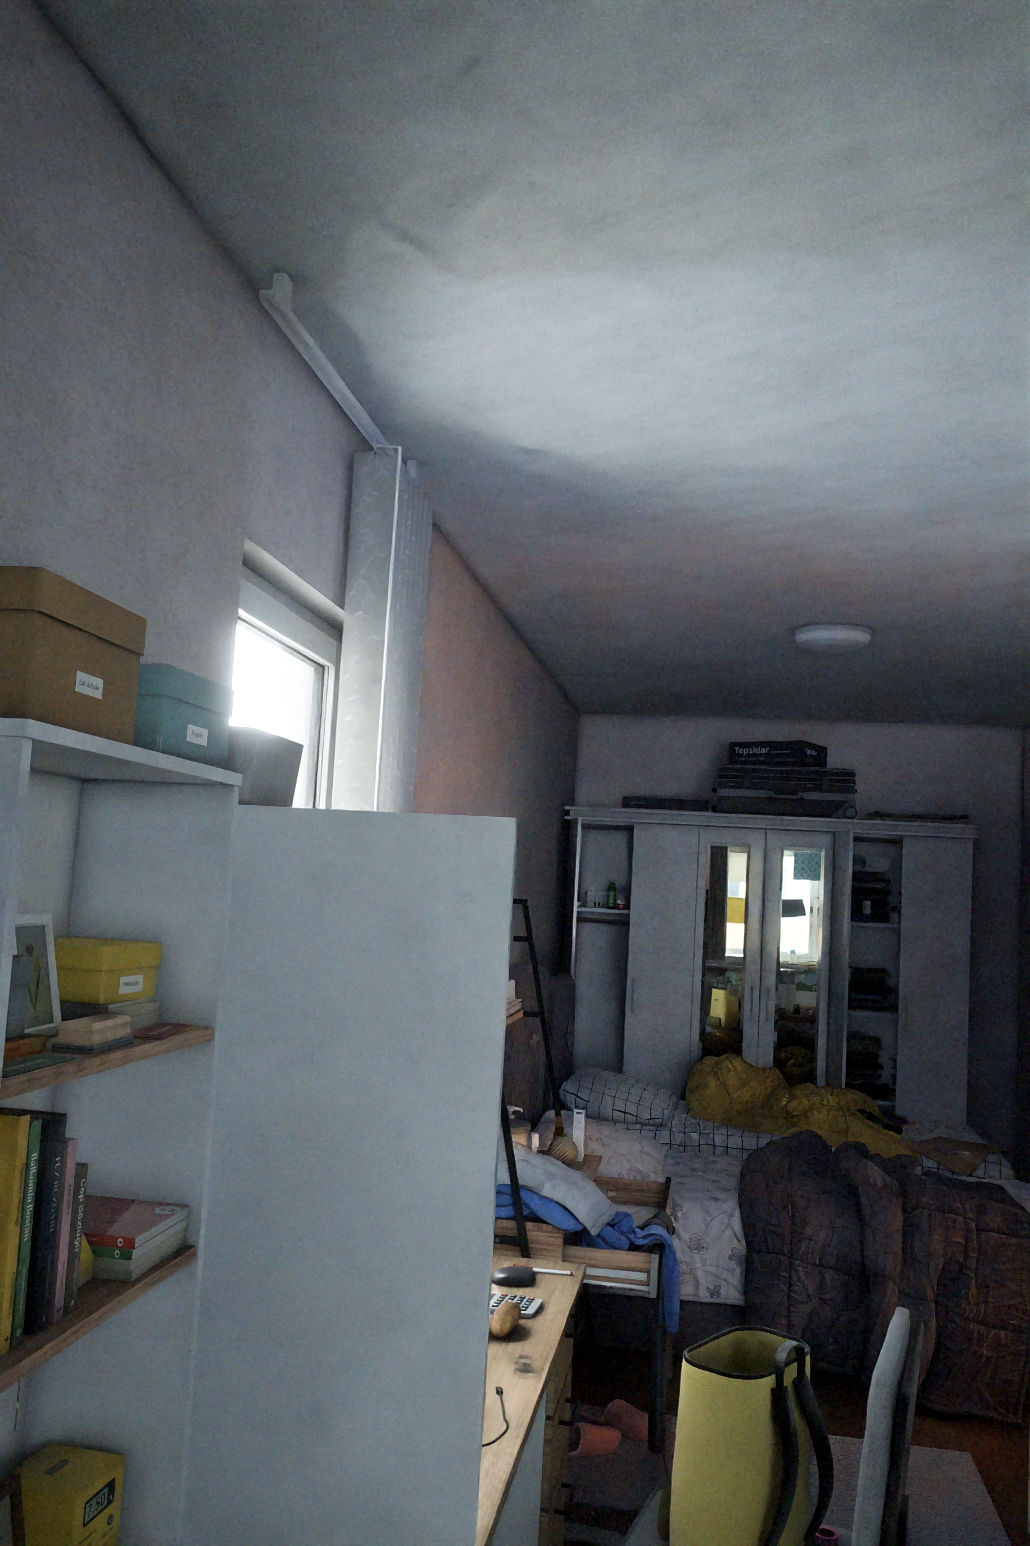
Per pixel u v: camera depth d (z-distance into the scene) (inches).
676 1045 276.84
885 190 76.99
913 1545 129.95
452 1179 67.90
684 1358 90.27
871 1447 81.07
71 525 69.87
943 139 71.56
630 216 81.60
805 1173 183.71
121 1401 66.61
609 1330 172.80
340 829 70.82
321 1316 68.31
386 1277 67.95
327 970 70.14
